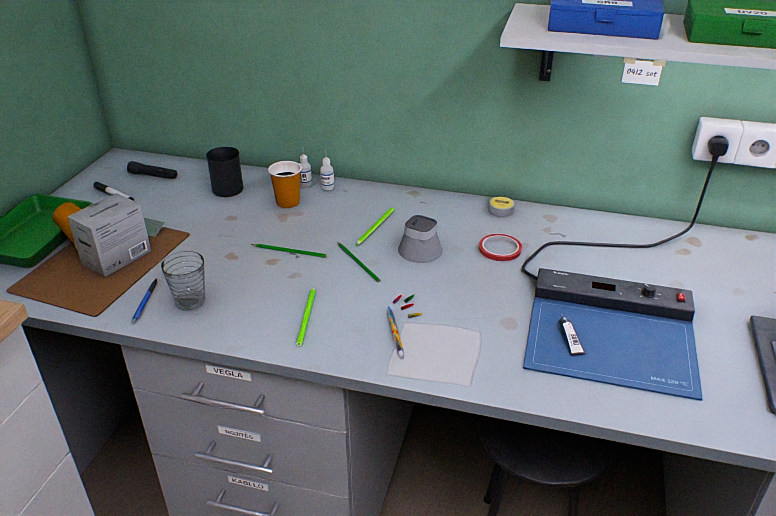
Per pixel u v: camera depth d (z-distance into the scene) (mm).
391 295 1427
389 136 1741
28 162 1679
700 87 1488
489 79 1596
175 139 1914
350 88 1697
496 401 1188
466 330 1337
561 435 1566
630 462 2075
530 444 1545
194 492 1599
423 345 1302
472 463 2071
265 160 1876
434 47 1589
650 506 1951
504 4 1498
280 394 1335
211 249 1562
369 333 1331
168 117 1881
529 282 1464
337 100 1724
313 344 1305
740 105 1487
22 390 1218
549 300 1406
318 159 1832
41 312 1380
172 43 1755
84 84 1831
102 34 1792
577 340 1292
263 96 1771
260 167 1884
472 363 1263
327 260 1528
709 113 1513
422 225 1520
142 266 1503
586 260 1529
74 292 1428
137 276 1473
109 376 2101
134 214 1479
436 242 1527
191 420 1452
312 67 1693
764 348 1271
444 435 2158
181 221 1659
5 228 1603
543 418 1165
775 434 1130
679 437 1124
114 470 2049
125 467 2058
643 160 1608
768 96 1463
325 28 1630
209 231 1623
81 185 1801
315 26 1634
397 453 1973
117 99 1891
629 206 1679
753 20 1222
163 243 1576
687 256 1543
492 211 1682
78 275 1476
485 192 1758
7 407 1189
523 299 1417
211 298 1418
